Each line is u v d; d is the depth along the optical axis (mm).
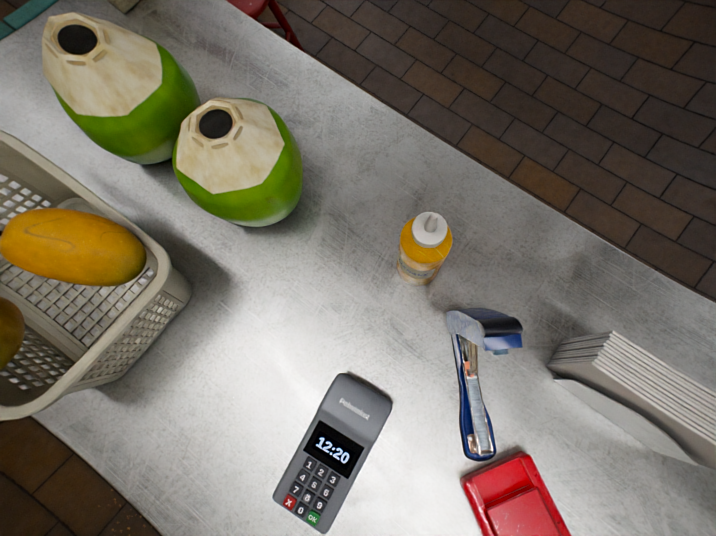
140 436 535
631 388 412
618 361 418
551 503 474
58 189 599
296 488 485
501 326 358
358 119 646
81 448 535
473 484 481
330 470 485
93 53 485
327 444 487
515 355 543
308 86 665
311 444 490
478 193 605
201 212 614
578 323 551
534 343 546
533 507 467
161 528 507
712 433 401
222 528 504
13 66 686
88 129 530
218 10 710
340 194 614
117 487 521
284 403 538
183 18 707
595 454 509
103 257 422
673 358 535
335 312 567
